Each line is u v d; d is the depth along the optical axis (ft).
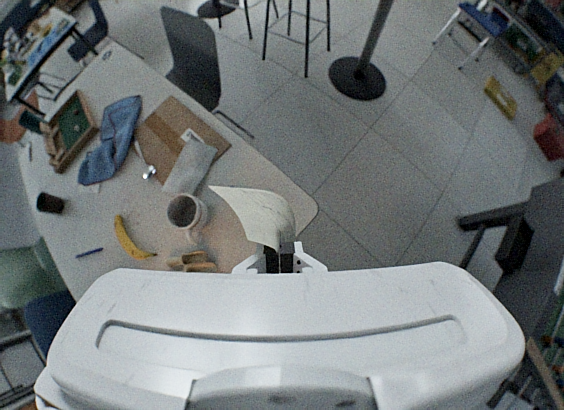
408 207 4.109
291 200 1.814
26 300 2.059
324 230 4.155
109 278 0.322
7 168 5.246
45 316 1.806
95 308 0.255
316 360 0.207
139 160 1.975
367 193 4.211
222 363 0.207
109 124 2.053
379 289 0.290
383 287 0.292
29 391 2.649
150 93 2.109
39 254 2.862
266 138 4.525
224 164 1.902
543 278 1.264
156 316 0.257
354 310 0.260
